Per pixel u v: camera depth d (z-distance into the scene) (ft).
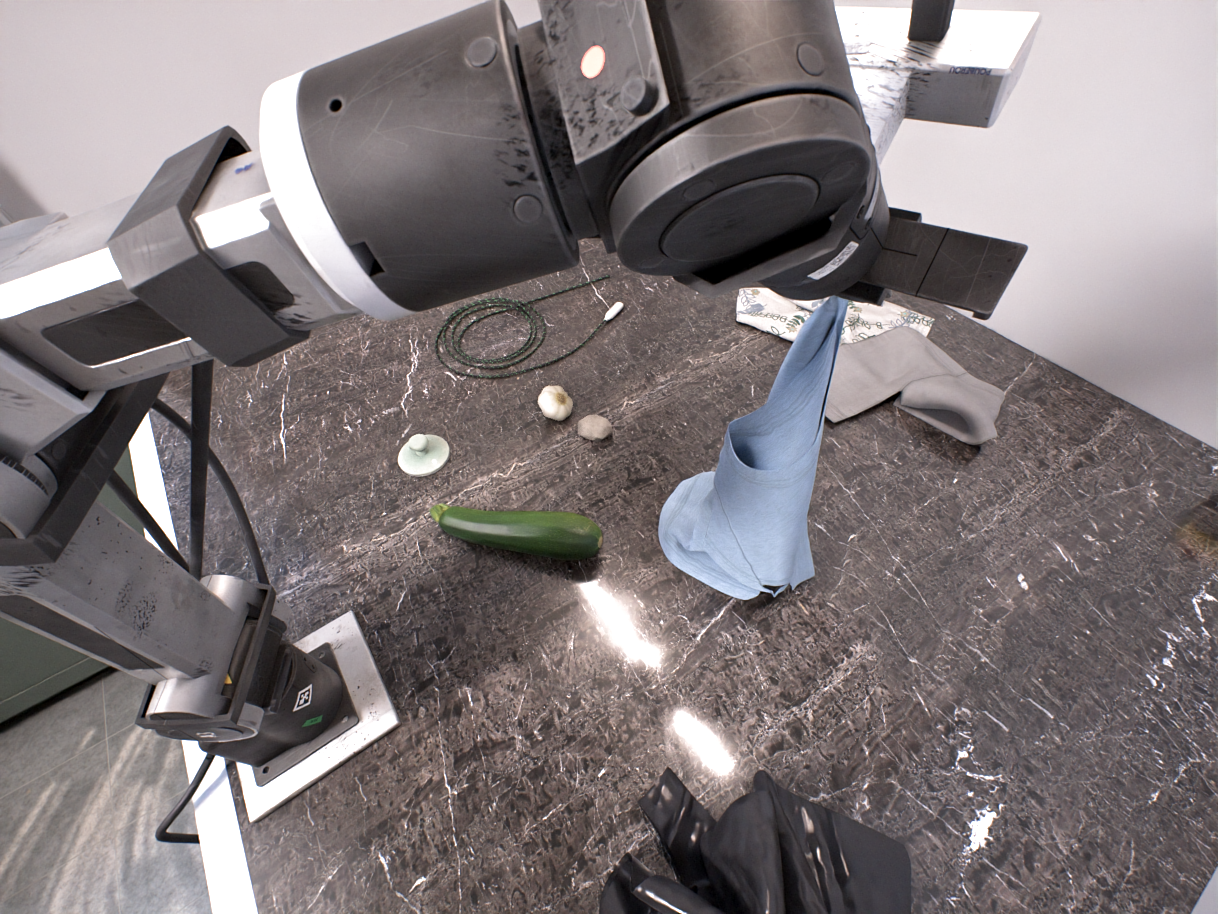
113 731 4.049
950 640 1.694
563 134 0.356
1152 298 2.071
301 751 1.516
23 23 1.754
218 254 0.397
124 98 1.995
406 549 1.958
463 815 1.444
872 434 2.229
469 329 2.746
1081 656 1.651
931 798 1.436
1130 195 1.985
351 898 1.343
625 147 0.336
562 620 1.773
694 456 2.186
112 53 1.907
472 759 1.527
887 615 1.750
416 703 1.626
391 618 1.796
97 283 0.408
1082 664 1.637
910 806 1.426
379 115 0.344
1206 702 1.560
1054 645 1.674
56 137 1.959
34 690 3.871
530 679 1.659
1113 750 1.492
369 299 0.420
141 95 2.016
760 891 1.063
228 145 0.502
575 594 1.829
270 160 0.357
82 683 4.279
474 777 1.499
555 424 2.319
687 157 0.321
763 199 0.365
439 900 1.335
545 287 2.955
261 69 2.166
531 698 1.625
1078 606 1.749
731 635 1.725
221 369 2.612
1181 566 1.824
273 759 1.506
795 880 1.166
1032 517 1.961
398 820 1.442
